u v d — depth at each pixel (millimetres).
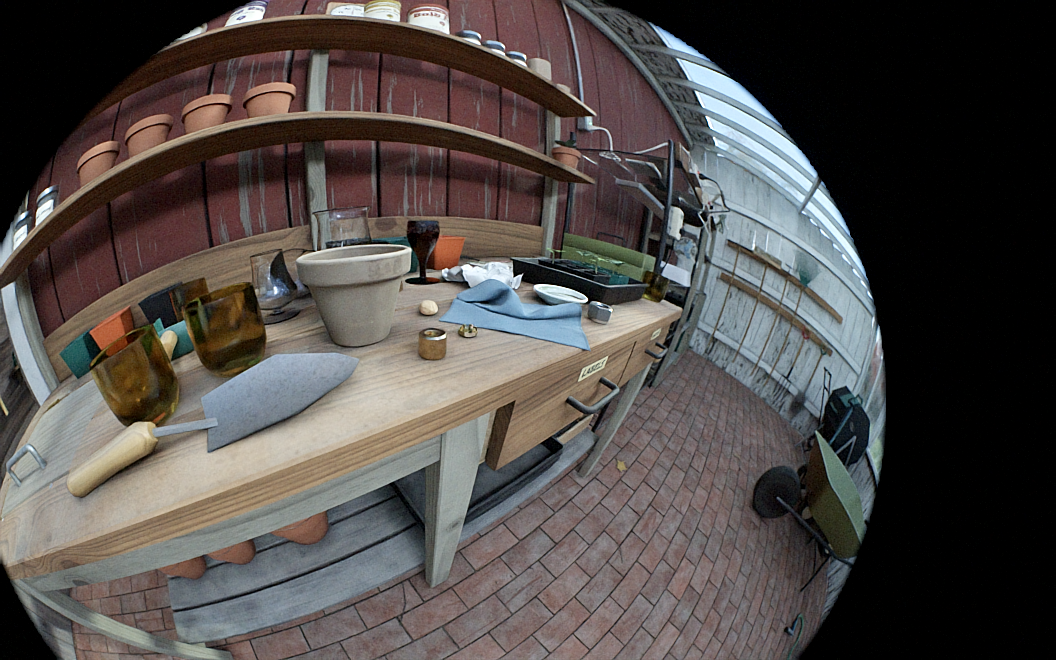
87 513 87
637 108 611
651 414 1492
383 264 209
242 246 461
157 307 354
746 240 1197
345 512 792
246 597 525
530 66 307
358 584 611
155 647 213
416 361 253
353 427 183
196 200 349
